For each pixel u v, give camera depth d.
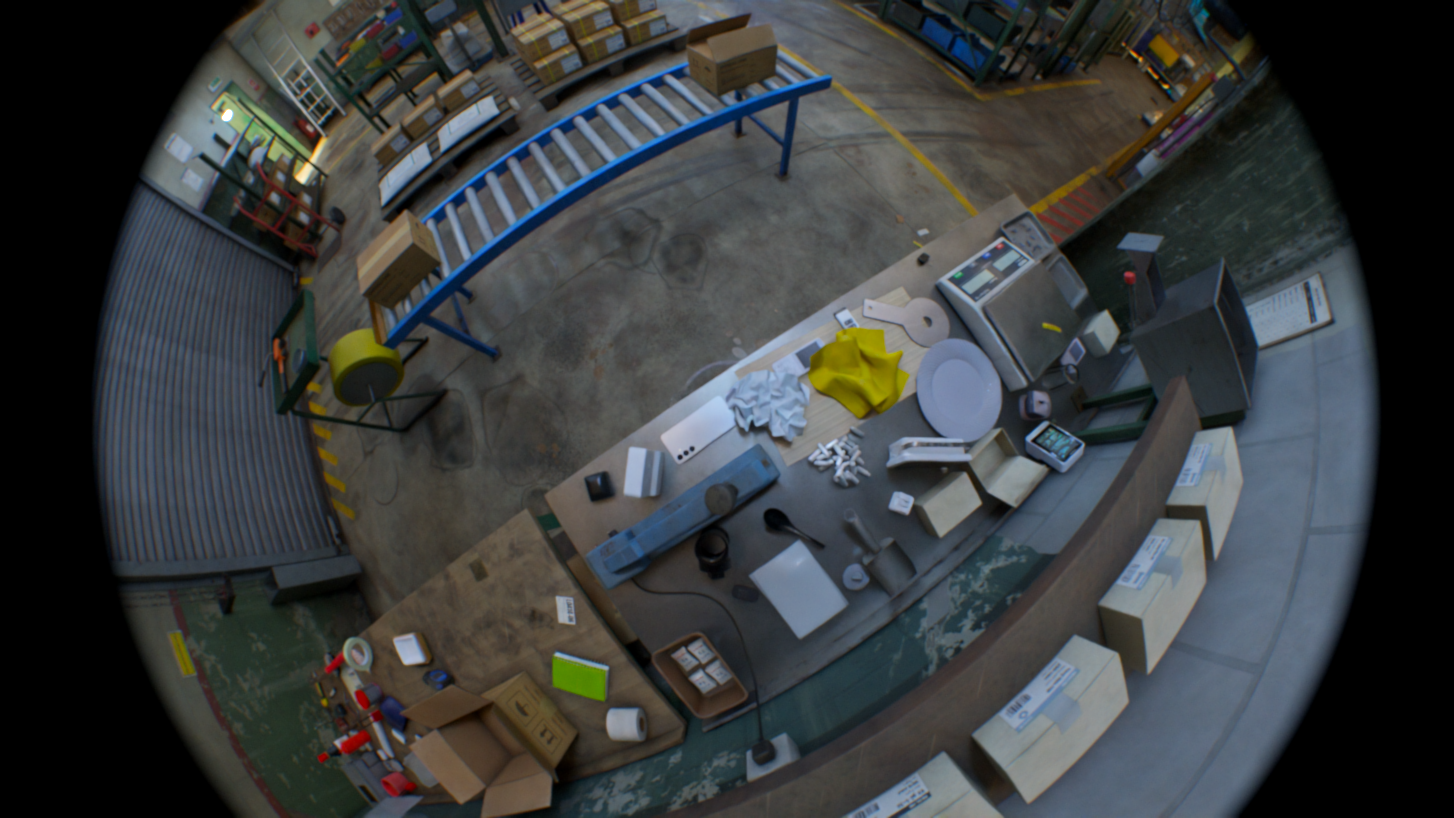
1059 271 0.927
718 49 1.035
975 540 0.780
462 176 1.928
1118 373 0.828
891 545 0.810
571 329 1.757
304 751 0.479
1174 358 0.395
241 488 0.917
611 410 1.703
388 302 1.091
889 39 2.128
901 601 0.772
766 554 0.829
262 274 1.384
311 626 1.044
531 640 0.796
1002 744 0.192
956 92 2.032
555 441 1.685
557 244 1.825
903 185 1.873
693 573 0.823
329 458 1.670
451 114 1.876
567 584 0.818
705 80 1.215
